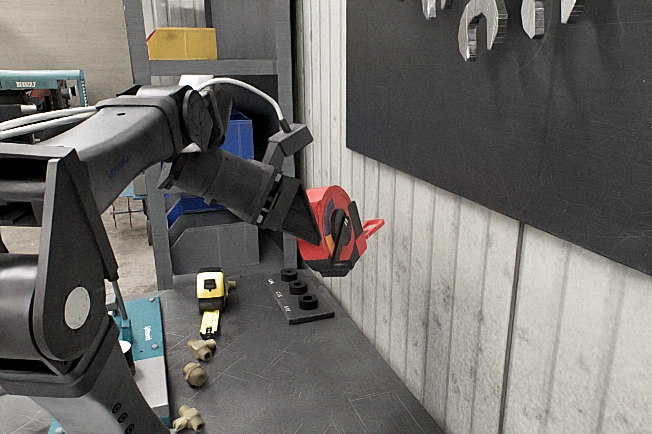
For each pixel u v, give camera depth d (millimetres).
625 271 450
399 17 750
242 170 599
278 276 1237
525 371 590
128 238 4179
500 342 627
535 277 556
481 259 645
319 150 1204
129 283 3345
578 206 474
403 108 767
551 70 487
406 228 828
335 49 1038
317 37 1132
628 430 467
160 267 1271
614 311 466
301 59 1259
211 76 607
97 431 409
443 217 718
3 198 309
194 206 1635
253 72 1216
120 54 10771
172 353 942
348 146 993
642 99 404
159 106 454
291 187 607
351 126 967
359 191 998
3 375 339
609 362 478
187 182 576
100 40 10583
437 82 673
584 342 503
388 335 942
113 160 375
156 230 1242
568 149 478
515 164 547
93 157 352
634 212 421
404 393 824
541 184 515
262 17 1428
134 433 418
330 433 739
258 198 598
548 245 533
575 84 463
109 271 358
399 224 850
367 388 837
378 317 977
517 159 544
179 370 891
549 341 548
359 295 1059
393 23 769
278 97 1250
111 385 379
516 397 611
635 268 426
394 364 931
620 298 458
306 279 1218
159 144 447
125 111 447
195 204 1634
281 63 1229
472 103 607
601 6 430
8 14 9970
